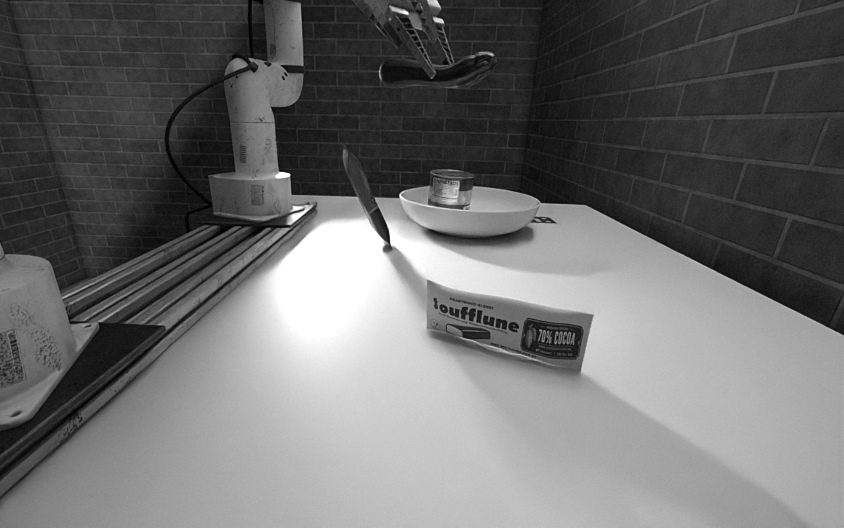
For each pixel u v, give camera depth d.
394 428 0.290
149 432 0.280
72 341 0.299
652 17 0.897
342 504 0.231
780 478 0.255
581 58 1.286
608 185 1.074
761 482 0.252
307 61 1.845
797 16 0.550
